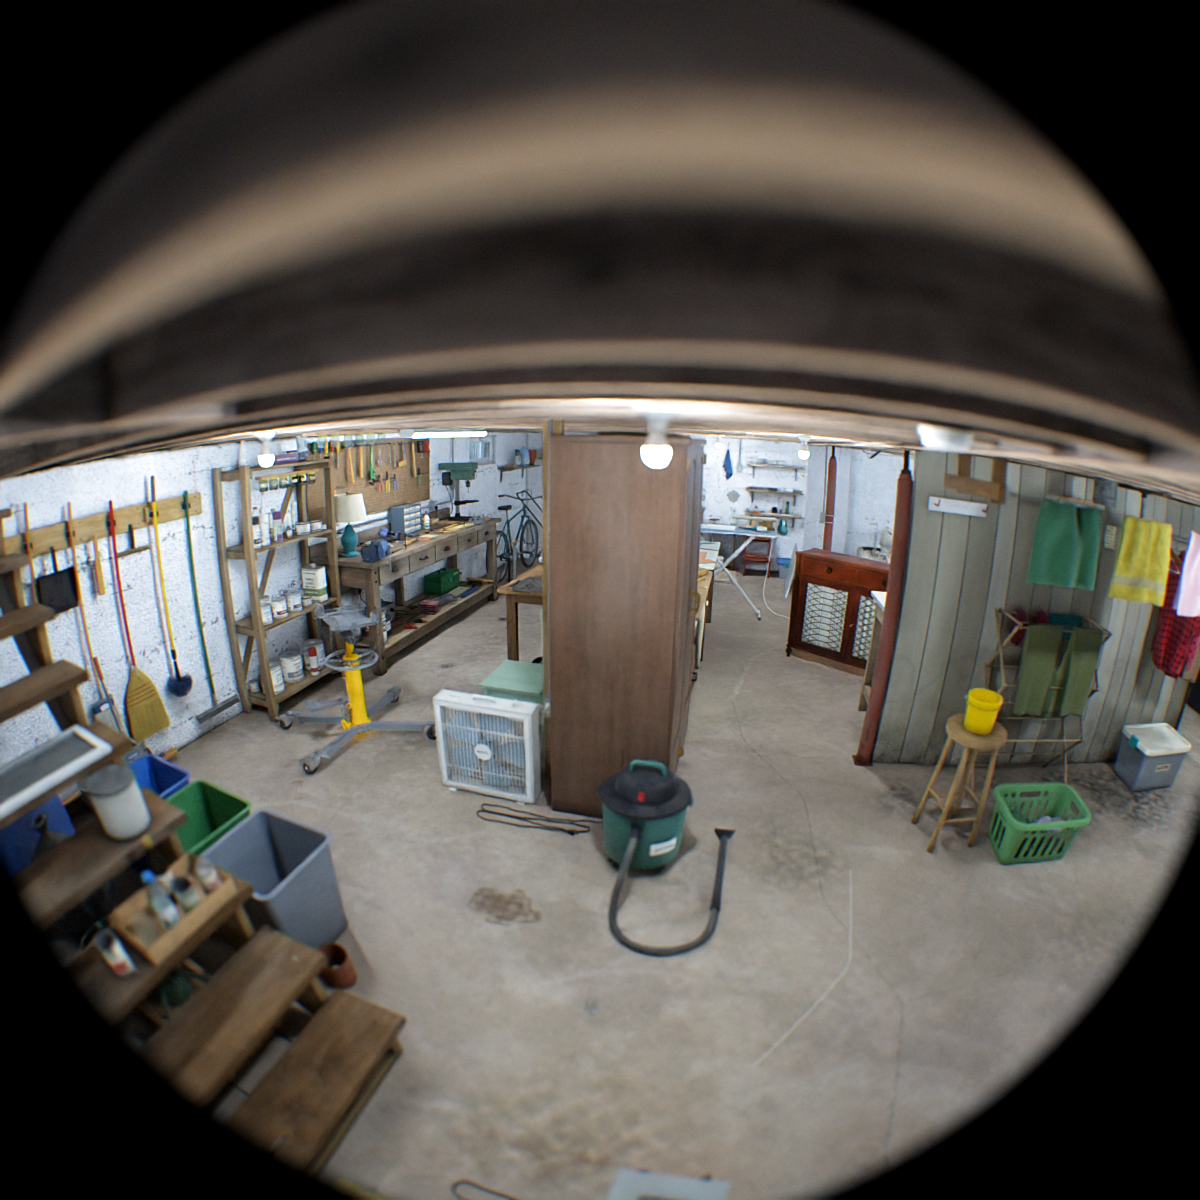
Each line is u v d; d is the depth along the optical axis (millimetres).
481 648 5022
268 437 2147
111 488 2349
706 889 2228
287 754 3113
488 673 4497
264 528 3353
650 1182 745
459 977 1721
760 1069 1307
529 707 2760
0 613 1646
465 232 506
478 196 152
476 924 2004
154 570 2743
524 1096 1236
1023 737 2840
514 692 3152
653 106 101
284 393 1065
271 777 2851
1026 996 1277
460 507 6757
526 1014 1578
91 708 2268
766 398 1220
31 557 1802
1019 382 409
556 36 99
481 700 2816
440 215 506
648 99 101
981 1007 1317
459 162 125
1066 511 1630
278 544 3424
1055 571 1702
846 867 2278
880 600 3458
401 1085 1213
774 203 429
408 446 5441
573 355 543
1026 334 393
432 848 2452
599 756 2656
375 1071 1220
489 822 2684
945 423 1121
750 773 3133
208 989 1080
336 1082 1039
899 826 2521
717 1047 1422
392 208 154
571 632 2534
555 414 2162
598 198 467
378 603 4250
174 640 2942
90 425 678
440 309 534
